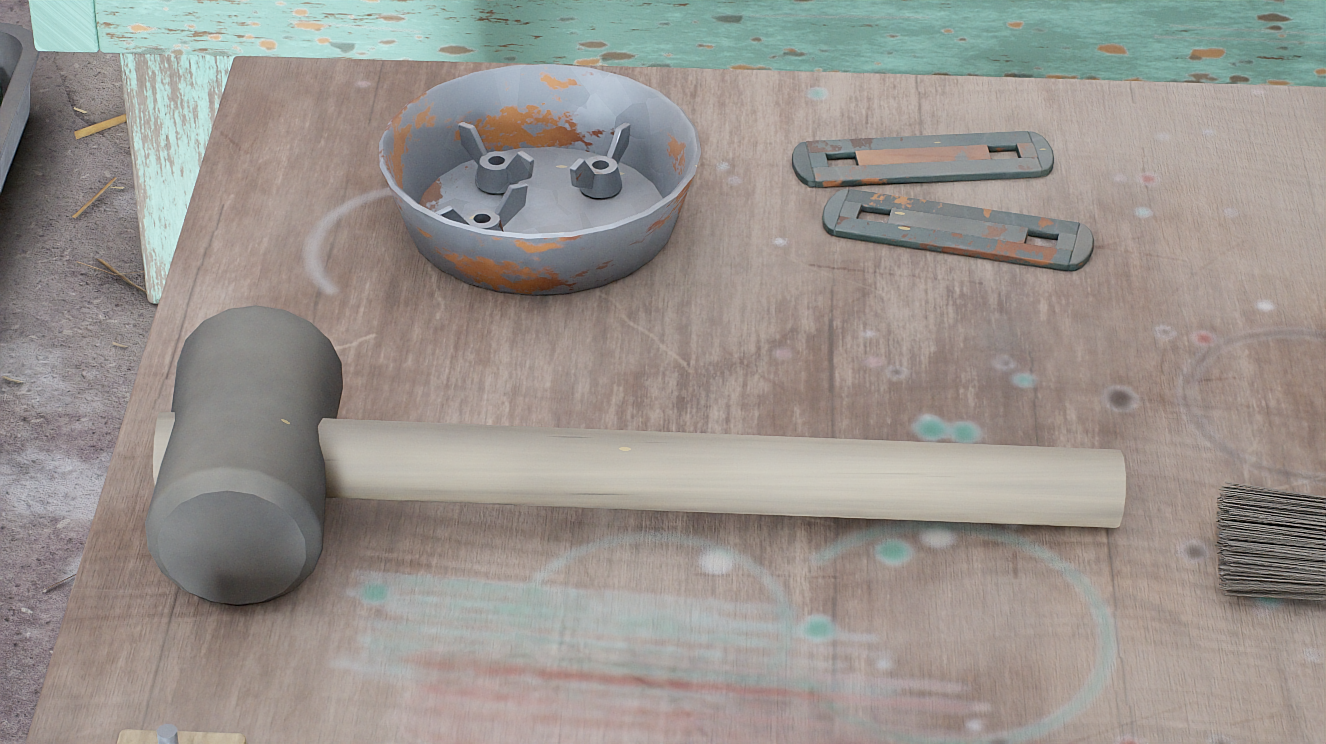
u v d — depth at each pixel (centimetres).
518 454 100.5
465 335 111.6
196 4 167.6
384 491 100.7
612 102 120.2
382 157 114.9
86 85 205.5
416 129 118.3
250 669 96.9
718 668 97.1
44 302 185.1
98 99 204.0
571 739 94.4
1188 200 119.3
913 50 167.6
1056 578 100.8
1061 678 96.9
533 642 98.1
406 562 101.2
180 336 111.4
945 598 100.0
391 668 97.0
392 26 168.0
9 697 156.7
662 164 118.7
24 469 171.9
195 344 102.8
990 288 114.3
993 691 96.4
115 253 189.4
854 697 96.1
